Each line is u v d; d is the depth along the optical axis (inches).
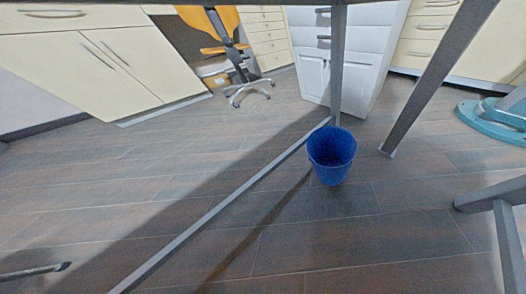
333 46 19.55
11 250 19.90
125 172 29.62
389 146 28.27
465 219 20.51
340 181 24.53
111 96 37.24
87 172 30.04
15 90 37.18
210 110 48.60
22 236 21.19
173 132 39.73
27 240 20.76
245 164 29.93
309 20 30.68
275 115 44.38
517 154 29.00
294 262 17.69
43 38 27.87
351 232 19.87
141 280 12.27
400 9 24.82
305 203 23.20
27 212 23.96
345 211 22.01
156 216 22.60
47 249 19.81
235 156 31.80
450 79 51.05
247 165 29.70
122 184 27.41
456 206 20.87
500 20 36.60
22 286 17.05
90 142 37.82
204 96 55.43
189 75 47.60
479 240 18.60
